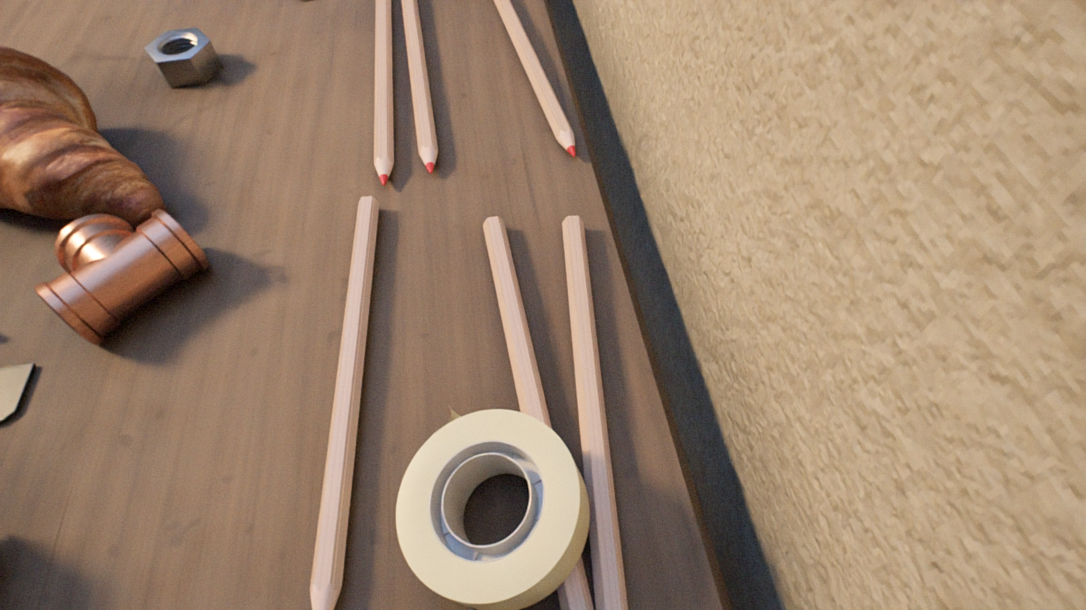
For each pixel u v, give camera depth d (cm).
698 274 23.3
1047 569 9.4
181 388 22.6
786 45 14.9
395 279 25.4
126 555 19.2
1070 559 9.0
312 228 27.2
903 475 12.6
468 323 24.1
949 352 10.8
